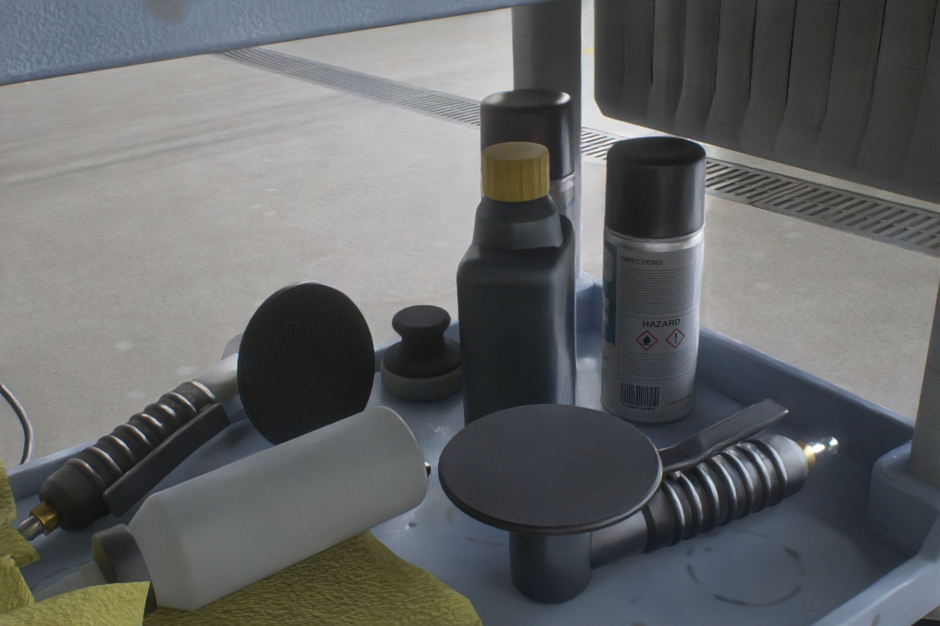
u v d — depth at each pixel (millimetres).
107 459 582
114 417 1006
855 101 559
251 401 606
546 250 557
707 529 546
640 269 619
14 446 964
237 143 1954
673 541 535
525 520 451
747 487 546
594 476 480
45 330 1203
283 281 1307
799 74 583
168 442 589
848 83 558
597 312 792
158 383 1067
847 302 1169
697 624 494
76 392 1057
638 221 607
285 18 211
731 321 1137
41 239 1500
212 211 1582
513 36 714
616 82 717
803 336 1095
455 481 481
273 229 1492
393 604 434
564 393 604
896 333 1091
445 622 423
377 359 746
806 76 580
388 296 1247
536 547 494
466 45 2805
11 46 183
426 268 1325
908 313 1135
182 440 597
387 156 1821
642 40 684
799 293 1198
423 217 1509
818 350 1064
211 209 1591
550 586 502
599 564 518
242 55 2837
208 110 2225
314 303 642
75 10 187
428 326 692
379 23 225
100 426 991
